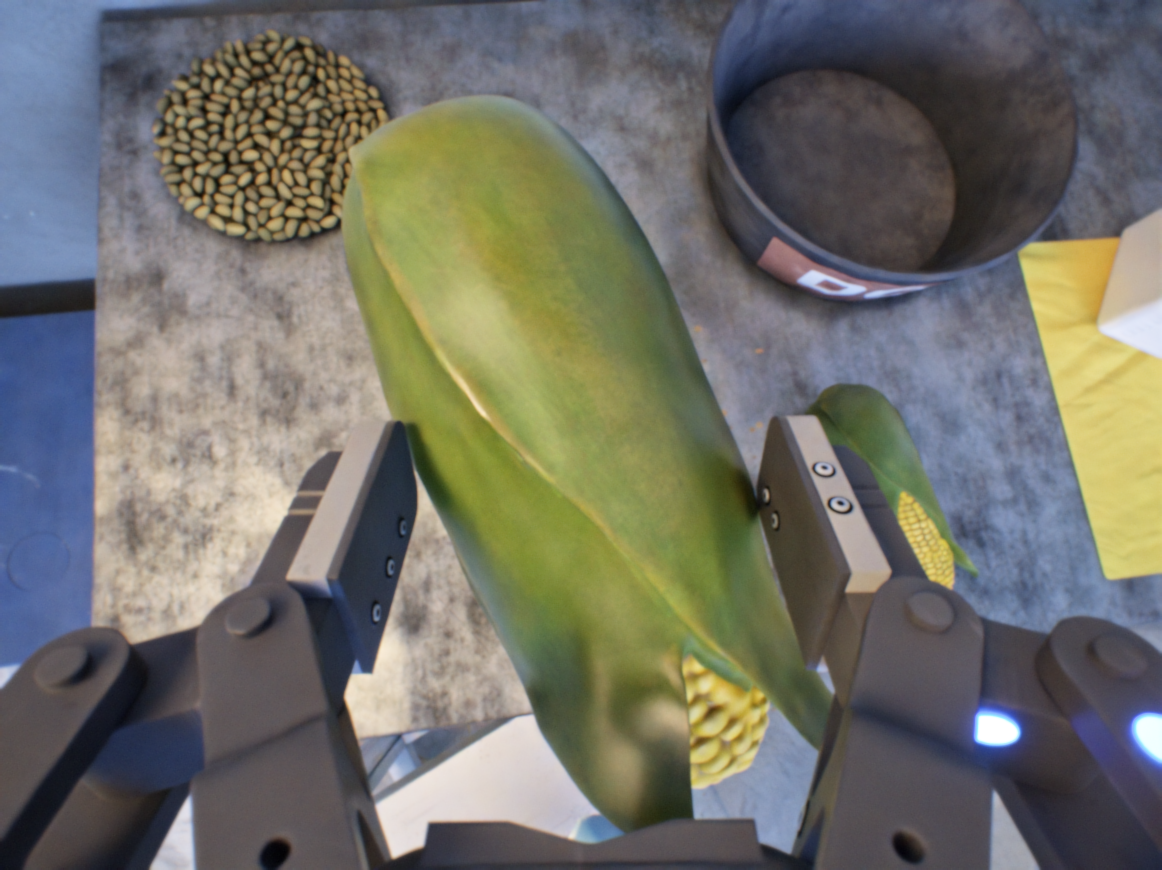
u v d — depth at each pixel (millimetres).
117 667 73
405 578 401
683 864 59
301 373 420
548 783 521
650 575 100
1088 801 79
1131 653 72
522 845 60
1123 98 507
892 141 479
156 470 402
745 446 432
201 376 415
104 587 387
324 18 471
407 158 110
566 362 102
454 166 108
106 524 394
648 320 111
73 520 747
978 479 439
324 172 439
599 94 475
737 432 433
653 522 101
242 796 57
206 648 75
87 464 760
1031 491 440
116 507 397
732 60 424
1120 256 466
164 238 431
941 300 463
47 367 778
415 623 396
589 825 375
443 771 517
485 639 397
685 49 488
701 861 59
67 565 738
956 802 56
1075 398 455
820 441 106
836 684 90
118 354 414
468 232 105
